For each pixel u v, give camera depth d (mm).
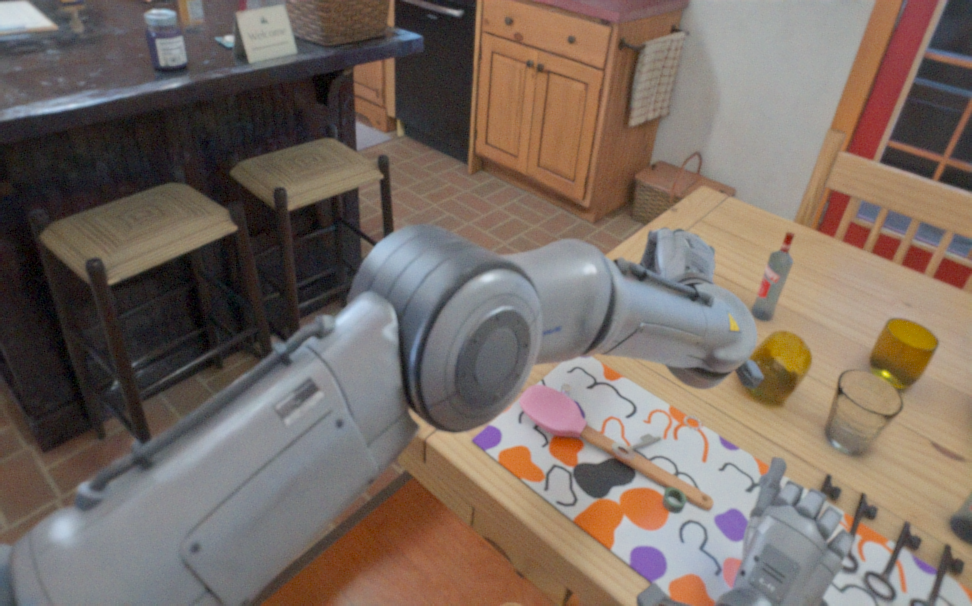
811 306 1139
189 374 1927
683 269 675
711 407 902
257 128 1799
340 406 285
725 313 558
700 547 709
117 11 1720
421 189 3110
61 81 1247
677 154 3116
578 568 682
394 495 1657
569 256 394
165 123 1587
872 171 1435
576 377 924
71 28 1551
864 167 1444
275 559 279
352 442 290
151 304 1675
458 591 1458
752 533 596
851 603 669
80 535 243
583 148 2745
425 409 312
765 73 2696
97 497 254
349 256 2299
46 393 1614
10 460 1634
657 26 2701
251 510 263
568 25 2574
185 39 1555
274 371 299
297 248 2092
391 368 297
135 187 1590
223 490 259
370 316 307
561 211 3051
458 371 304
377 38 1710
